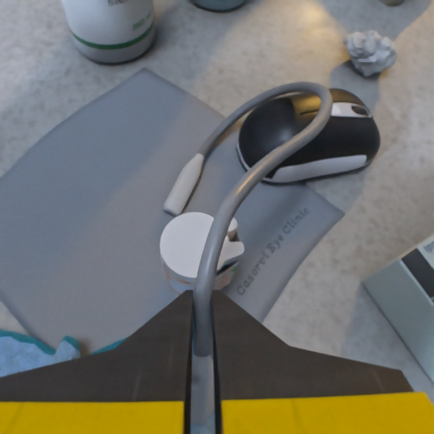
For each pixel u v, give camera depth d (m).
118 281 0.217
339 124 0.231
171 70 0.280
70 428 0.060
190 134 0.259
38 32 0.285
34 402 0.065
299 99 0.234
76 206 0.233
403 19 0.325
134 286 0.217
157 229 0.231
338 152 0.233
